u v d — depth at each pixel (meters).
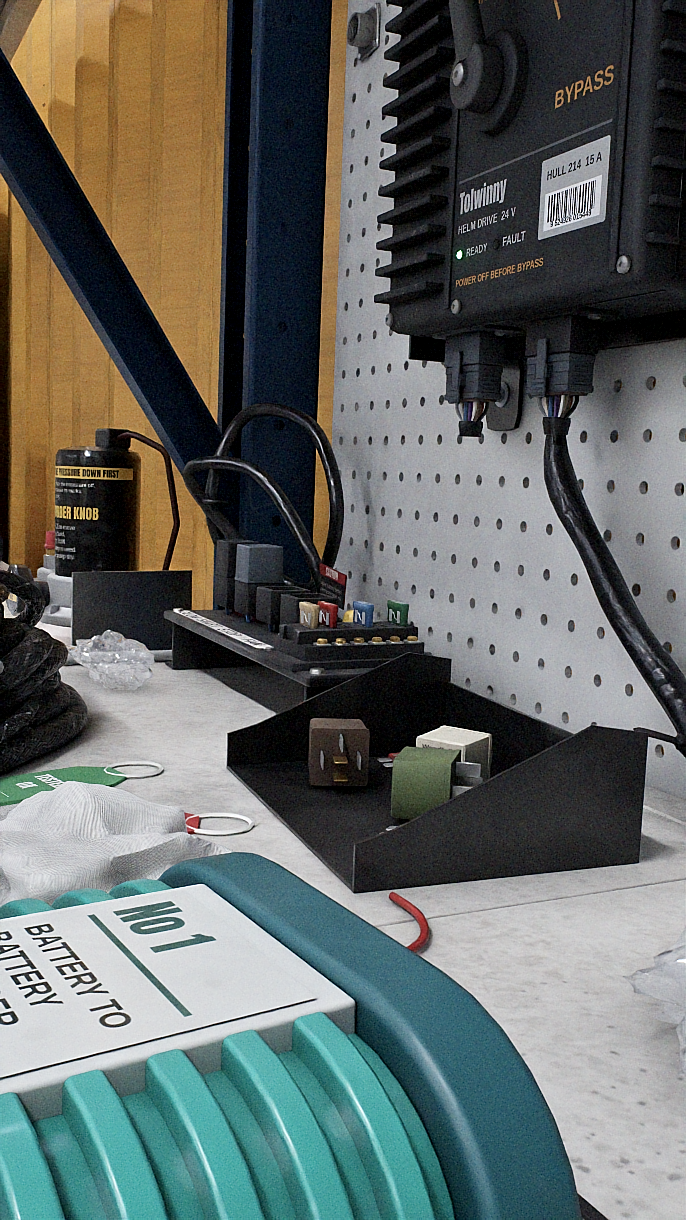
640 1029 0.304
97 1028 0.167
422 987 0.182
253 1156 0.154
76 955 0.192
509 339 0.652
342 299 0.862
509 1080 0.168
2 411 3.097
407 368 0.776
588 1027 0.304
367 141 0.819
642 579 0.555
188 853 0.342
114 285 0.866
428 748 0.483
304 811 0.480
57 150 0.812
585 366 0.532
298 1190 0.149
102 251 0.858
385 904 0.385
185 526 1.640
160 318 1.637
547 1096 0.270
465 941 0.357
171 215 1.609
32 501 2.648
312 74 0.864
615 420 0.572
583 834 0.425
